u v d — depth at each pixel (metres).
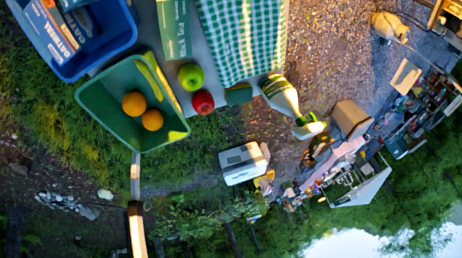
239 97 0.519
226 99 0.512
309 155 3.874
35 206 1.304
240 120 1.834
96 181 1.622
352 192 8.371
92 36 0.183
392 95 3.119
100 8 0.180
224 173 1.996
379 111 3.714
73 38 0.134
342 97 2.269
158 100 0.411
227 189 3.625
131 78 0.343
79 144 1.060
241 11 0.318
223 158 2.132
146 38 0.288
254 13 0.332
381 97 3.019
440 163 8.034
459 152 7.863
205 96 0.448
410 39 1.607
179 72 0.368
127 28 0.245
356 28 1.248
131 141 0.404
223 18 0.316
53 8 0.079
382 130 6.719
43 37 0.089
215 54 0.381
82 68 0.195
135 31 0.194
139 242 0.337
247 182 3.763
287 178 5.249
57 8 0.086
